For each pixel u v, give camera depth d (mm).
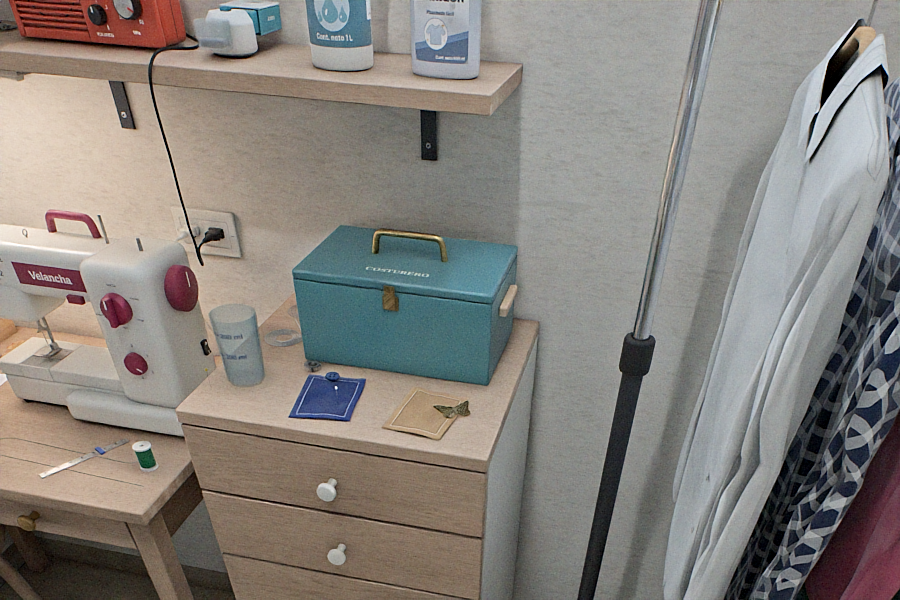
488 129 1042
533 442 1408
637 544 1533
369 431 964
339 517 1064
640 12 910
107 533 1161
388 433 962
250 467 1032
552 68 973
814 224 654
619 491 1445
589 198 1076
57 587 1972
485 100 832
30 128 1193
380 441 948
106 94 1127
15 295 1117
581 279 1164
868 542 855
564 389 1311
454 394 1041
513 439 1166
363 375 1071
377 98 855
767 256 887
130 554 1968
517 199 1100
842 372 746
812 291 608
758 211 958
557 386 1310
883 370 635
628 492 1442
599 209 1084
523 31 951
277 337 1149
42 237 1088
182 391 1168
